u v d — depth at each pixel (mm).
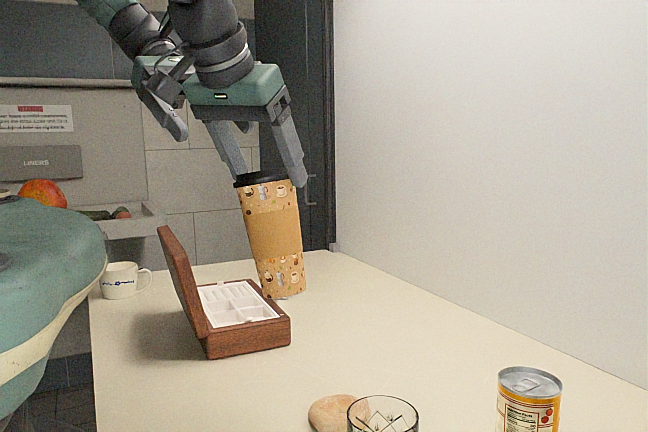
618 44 773
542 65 900
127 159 2246
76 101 2125
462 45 1079
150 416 732
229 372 862
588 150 834
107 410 750
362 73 1460
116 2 759
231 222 2529
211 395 788
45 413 2097
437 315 1106
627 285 794
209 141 2421
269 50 2278
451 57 1113
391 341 976
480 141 1056
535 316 966
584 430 682
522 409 572
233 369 872
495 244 1044
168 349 956
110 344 983
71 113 2123
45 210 588
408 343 965
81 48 2130
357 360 898
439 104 1164
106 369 880
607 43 788
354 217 1581
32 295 322
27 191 1906
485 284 1081
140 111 2241
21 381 318
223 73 529
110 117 2190
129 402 771
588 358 869
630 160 772
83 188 2186
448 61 1123
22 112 2046
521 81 946
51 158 2093
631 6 750
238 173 666
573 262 879
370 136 1451
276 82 550
